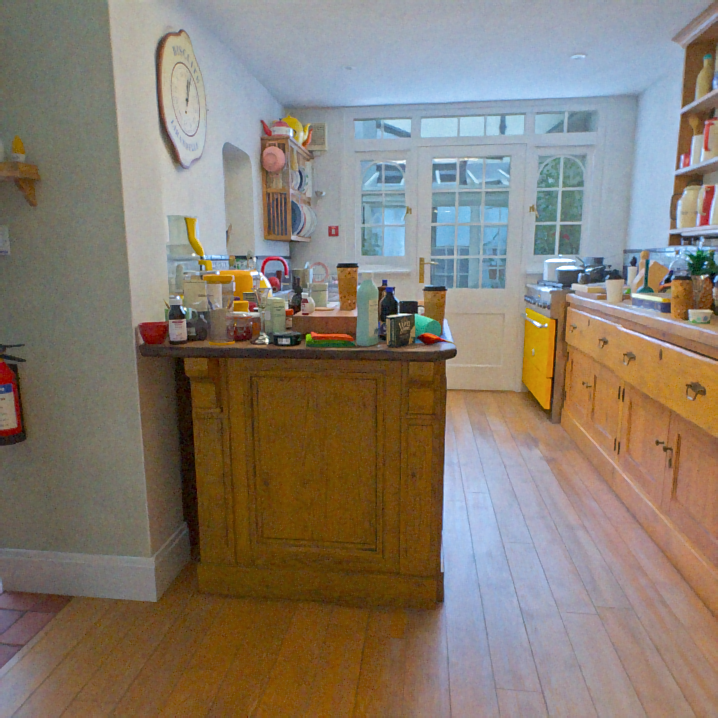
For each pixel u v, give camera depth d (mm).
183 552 2037
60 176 1639
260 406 1774
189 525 2366
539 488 2726
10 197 1669
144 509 1801
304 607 1807
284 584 1835
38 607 1814
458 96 4173
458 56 3342
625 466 2576
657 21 2858
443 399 1706
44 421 1790
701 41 3008
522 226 4460
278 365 1729
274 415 1774
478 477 2866
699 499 1903
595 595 1863
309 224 4269
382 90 4014
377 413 1714
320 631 1690
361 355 1576
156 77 2365
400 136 10113
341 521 1810
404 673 1518
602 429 2932
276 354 1607
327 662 1560
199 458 1806
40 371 1760
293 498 1817
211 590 1874
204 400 1733
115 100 1580
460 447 3320
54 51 1576
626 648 1610
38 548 1878
